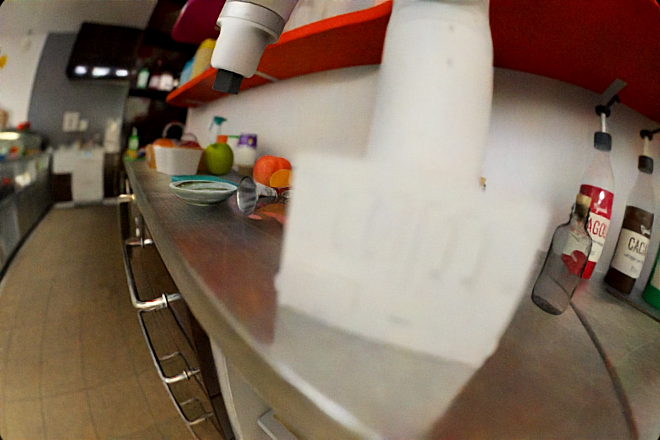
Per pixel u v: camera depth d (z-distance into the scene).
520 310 0.125
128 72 2.209
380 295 0.088
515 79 0.359
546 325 0.103
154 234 0.200
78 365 0.483
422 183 0.075
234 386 0.184
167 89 1.404
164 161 0.456
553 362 0.068
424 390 0.065
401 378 0.071
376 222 0.083
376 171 0.080
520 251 0.064
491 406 0.053
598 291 0.161
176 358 0.287
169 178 0.422
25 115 1.033
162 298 0.212
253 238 0.188
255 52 0.192
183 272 0.128
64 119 1.788
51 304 0.652
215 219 0.217
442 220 0.073
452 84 0.093
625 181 0.207
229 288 0.111
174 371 0.414
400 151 0.112
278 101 0.864
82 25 1.099
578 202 0.109
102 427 0.314
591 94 0.232
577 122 0.279
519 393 0.056
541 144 0.352
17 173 0.796
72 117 1.869
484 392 0.061
